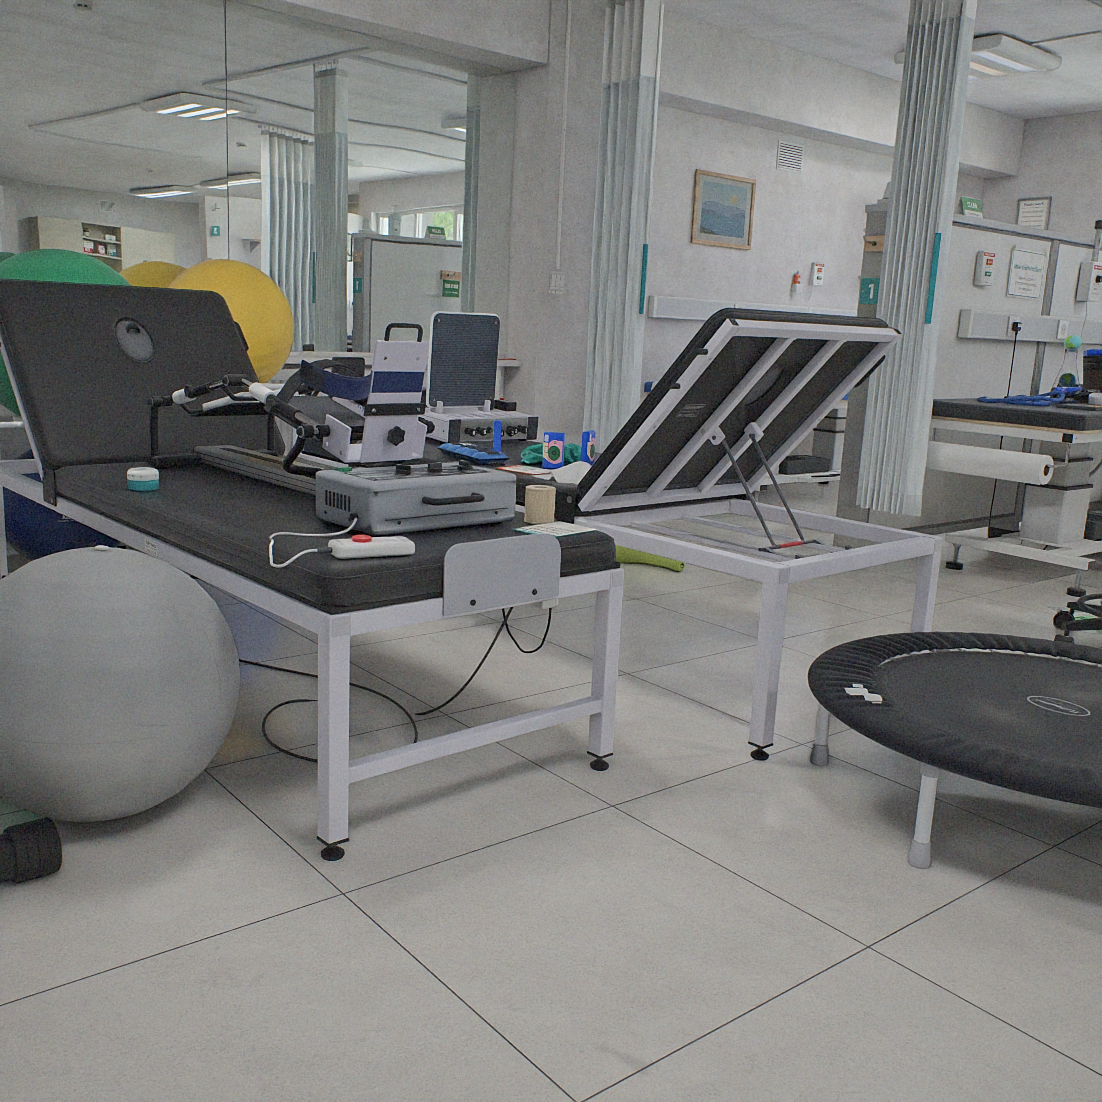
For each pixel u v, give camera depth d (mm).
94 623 1787
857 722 2035
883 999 1562
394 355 2193
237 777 2200
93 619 1790
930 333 3976
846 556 2483
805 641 3371
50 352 2979
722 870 1913
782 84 5978
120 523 2459
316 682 2788
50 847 1757
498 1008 1500
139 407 3040
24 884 1761
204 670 1891
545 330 5256
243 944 1623
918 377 3995
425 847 1946
